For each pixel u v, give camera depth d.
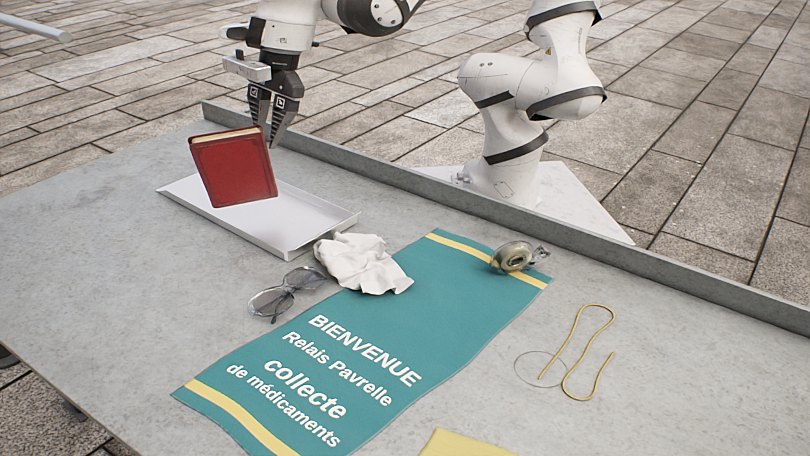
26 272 0.906
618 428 0.709
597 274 0.968
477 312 0.879
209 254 0.969
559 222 1.000
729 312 0.899
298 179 1.185
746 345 0.838
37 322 0.815
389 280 0.898
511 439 0.692
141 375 0.747
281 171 1.210
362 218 1.078
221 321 0.839
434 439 0.687
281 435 0.682
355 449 0.670
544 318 0.874
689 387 0.768
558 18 0.936
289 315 0.857
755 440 0.695
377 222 1.069
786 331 0.865
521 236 1.051
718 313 0.896
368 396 0.738
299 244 0.955
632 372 0.789
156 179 1.163
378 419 0.708
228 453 0.658
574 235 0.996
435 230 1.053
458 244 1.021
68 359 0.761
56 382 0.727
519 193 1.140
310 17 0.806
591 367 0.795
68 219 1.034
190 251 0.973
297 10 0.786
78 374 0.741
